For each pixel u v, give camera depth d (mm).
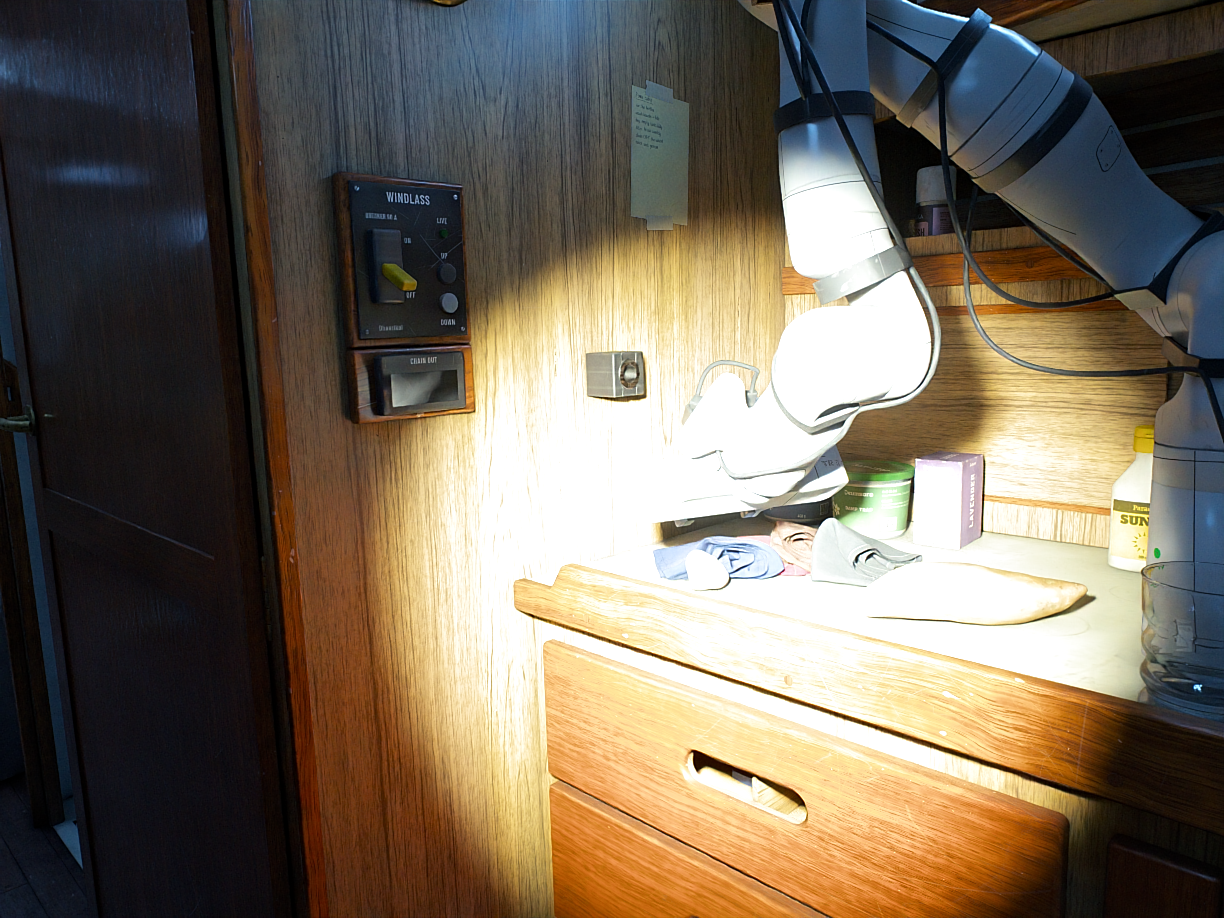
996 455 1102
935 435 1155
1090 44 967
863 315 609
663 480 770
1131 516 922
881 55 660
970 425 1121
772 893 786
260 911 851
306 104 759
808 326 605
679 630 793
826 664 687
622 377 994
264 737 804
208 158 728
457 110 867
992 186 661
